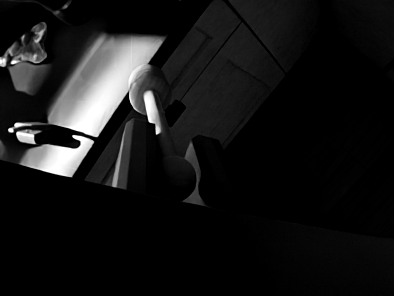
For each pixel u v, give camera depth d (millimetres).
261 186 1252
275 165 1228
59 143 408
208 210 52
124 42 365
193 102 615
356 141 1118
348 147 1130
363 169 1116
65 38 394
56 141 410
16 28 426
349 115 1119
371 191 1110
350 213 1142
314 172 1179
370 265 52
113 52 371
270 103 1216
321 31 1032
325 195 1171
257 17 551
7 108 441
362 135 1108
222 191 82
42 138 395
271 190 1115
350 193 1138
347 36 937
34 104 420
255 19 551
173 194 89
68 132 402
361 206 1126
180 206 51
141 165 82
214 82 645
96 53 379
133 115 486
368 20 683
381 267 53
